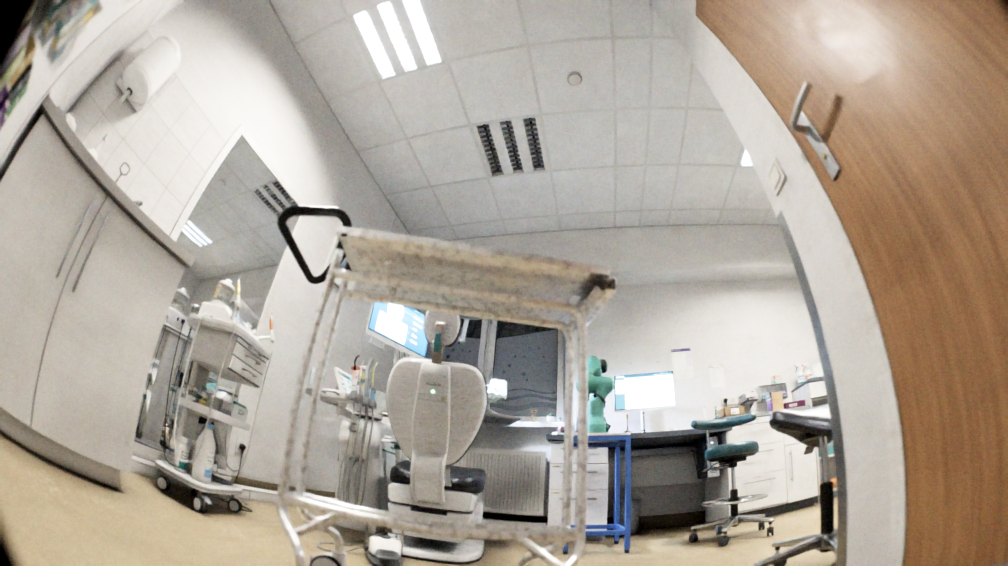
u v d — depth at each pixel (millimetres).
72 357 418
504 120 2661
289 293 2174
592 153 2902
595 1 1745
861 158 427
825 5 362
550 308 991
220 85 1363
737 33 800
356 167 2954
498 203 3533
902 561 227
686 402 3011
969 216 179
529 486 2802
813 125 568
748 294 3339
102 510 329
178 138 1152
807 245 701
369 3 1732
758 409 2803
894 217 363
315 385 859
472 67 2246
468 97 2479
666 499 2658
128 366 661
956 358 220
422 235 4036
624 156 2892
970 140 140
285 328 2121
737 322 3235
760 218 3307
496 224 3820
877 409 423
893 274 382
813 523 1346
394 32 2004
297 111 2111
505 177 3220
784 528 1473
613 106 2466
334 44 1973
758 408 2807
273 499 1664
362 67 2185
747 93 879
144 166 965
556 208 3545
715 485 2303
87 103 488
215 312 1242
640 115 2504
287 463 662
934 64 159
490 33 2005
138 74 668
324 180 2523
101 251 551
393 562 1100
